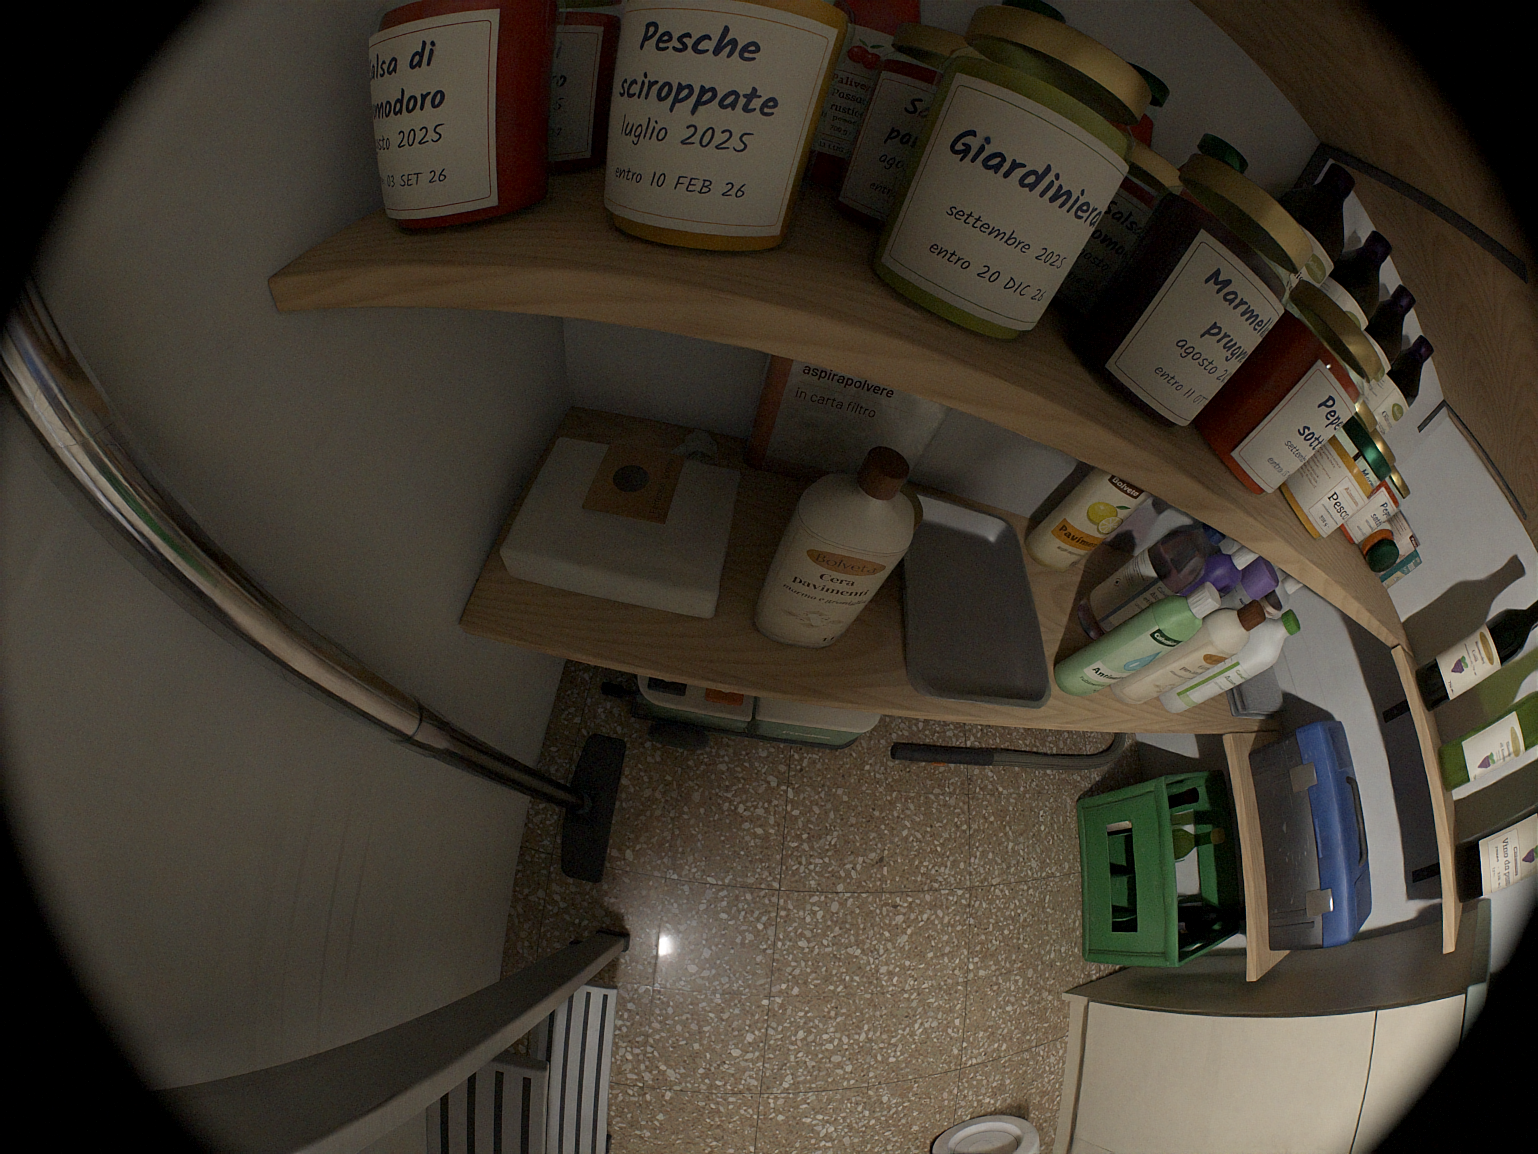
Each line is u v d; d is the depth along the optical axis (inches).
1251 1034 9.47
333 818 8.15
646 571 16.80
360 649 9.76
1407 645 12.64
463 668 16.59
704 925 25.40
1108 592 21.56
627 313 5.64
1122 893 29.56
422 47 2.45
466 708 17.13
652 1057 19.35
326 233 4.95
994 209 4.80
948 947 27.30
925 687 17.48
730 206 5.27
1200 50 5.17
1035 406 6.29
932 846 31.63
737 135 4.38
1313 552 8.66
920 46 5.26
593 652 16.63
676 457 19.99
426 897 12.86
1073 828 34.54
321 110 3.02
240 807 4.84
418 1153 5.77
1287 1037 7.24
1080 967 27.12
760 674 17.87
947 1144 16.25
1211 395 6.43
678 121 4.13
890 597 21.38
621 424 23.20
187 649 3.89
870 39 6.87
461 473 14.07
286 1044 3.40
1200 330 5.40
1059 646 22.49
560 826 26.53
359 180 5.02
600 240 5.77
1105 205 4.58
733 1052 20.67
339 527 8.34
